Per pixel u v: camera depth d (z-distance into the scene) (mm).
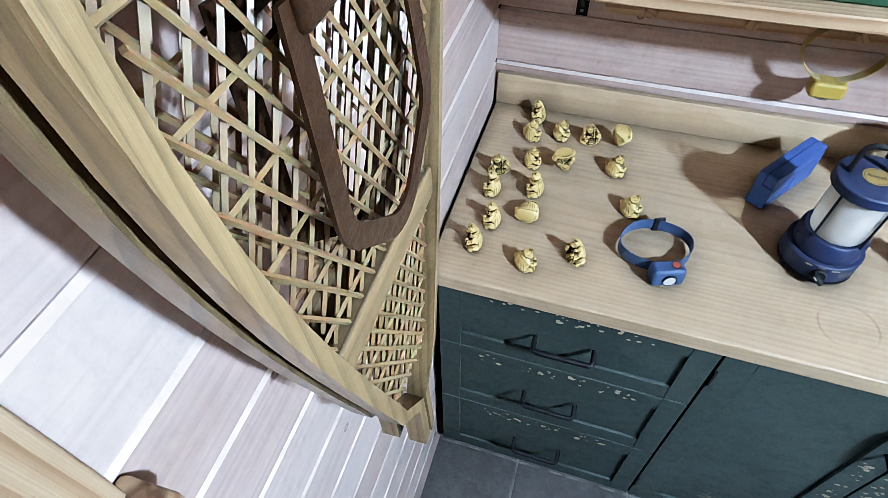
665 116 1218
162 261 206
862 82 1074
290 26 196
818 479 1193
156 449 396
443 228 1124
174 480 426
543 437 1450
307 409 645
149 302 355
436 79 379
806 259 966
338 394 396
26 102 149
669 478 1404
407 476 1348
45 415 300
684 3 831
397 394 467
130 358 350
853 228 900
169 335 381
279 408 572
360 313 337
